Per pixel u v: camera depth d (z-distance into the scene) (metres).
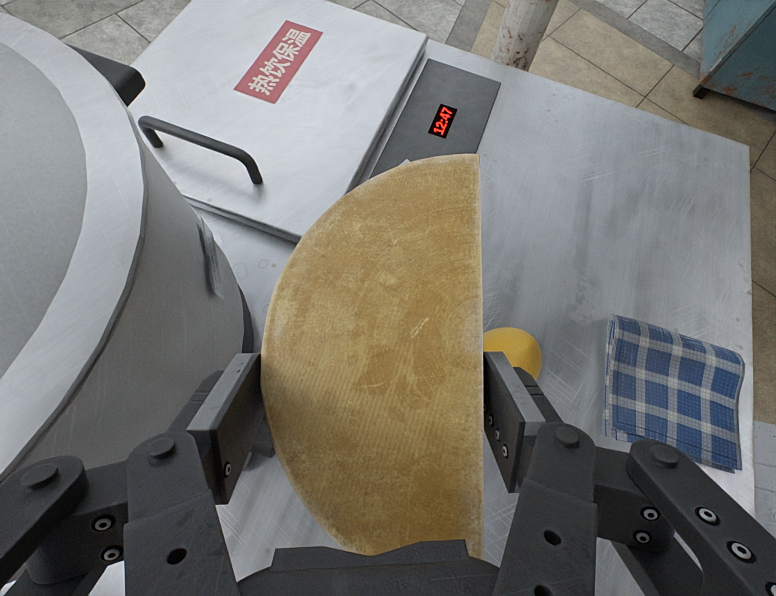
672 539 0.083
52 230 0.141
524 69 0.705
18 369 0.126
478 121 0.473
